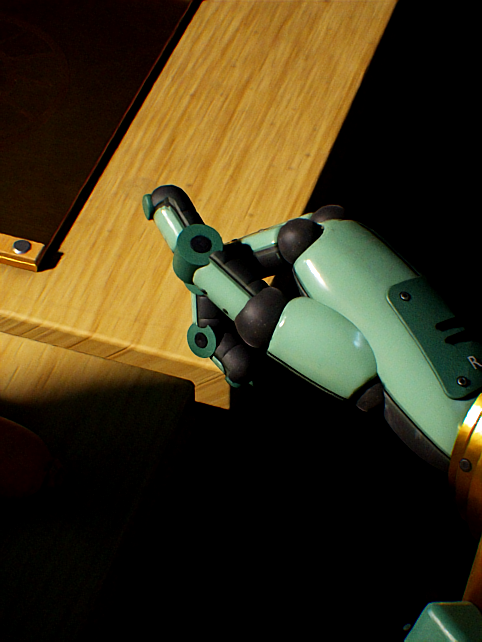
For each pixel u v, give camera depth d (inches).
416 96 78.05
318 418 65.03
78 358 28.53
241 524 61.61
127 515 26.37
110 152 34.99
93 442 27.32
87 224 33.54
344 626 58.75
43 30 37.38
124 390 28.07
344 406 65.45
